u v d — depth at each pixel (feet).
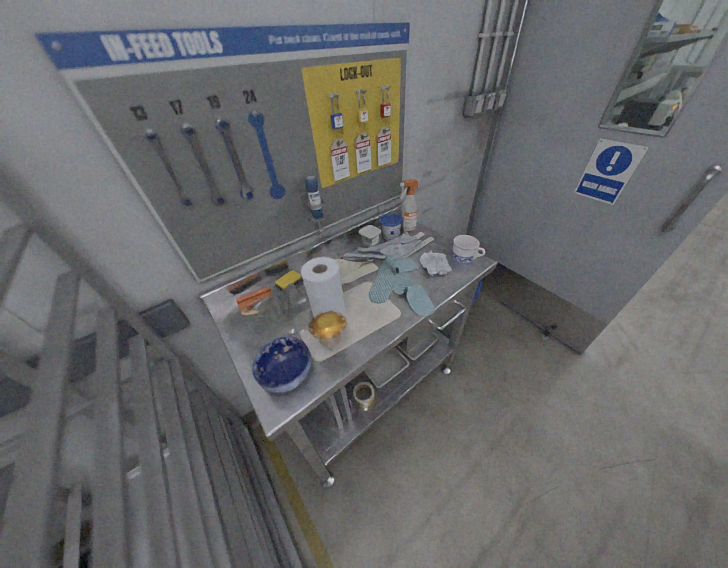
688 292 6.616
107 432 1.493
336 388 2.392
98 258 2.280
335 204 3.506
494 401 4.912
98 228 2.182
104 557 1.113
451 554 3.479
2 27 1.486
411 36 3.047
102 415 1.567
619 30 3.275
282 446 4.556
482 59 3.929
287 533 3.288
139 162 2.098
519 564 3.374
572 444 4.325
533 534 3.571
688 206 3.299
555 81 4.011
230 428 3.689
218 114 2.258
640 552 3.380
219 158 2.424
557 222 4.831
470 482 4.036
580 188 4.313
